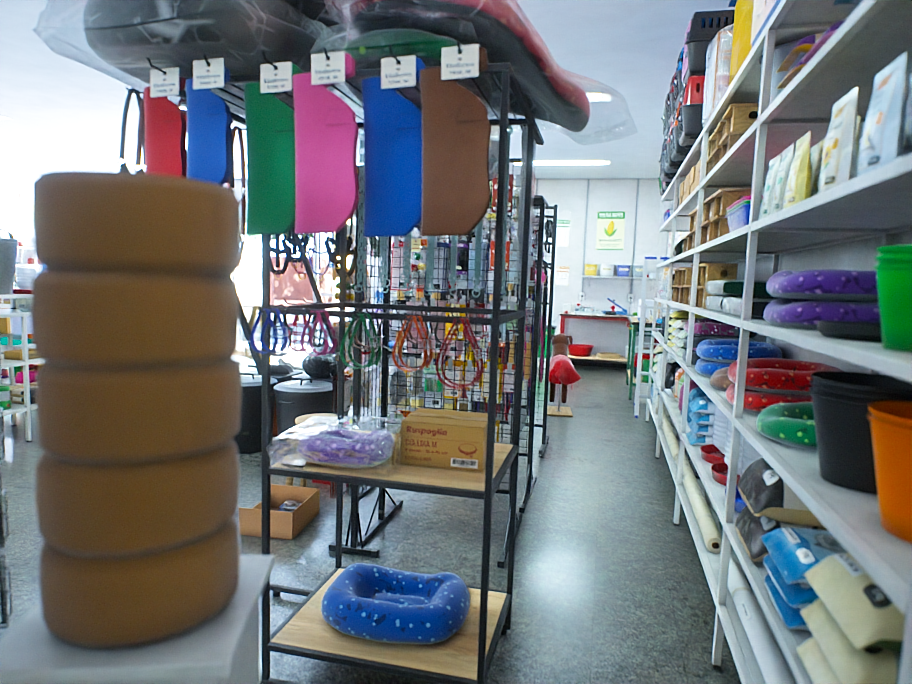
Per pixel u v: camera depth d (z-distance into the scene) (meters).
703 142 3.154
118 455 0.740
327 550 2.918
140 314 0.732
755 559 1.734
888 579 0.910
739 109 2.544
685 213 4.382
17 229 10.793
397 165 1.556
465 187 1.473
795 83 1.551
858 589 1.126
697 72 3.356
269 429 1.832
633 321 7.040
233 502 0.875
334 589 2.021
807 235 2.170
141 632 0.768
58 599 0.761
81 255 0.715
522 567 2.816
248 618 0.858
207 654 0.769
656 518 3.472
